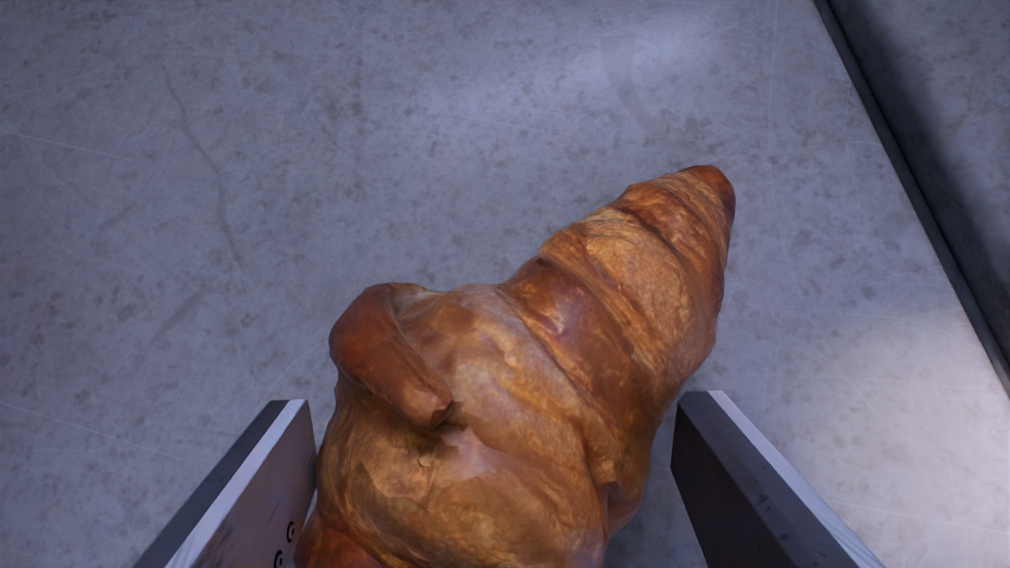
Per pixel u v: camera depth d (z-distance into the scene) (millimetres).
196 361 159
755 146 157
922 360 139
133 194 173
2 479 157
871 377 140
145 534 149
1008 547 129
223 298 162
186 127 177
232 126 176
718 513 96
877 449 136
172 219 170
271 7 185
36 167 179
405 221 162
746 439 97
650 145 160
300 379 154
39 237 173
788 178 154
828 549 72
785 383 141
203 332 161
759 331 145
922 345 140
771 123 158
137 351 161
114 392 159
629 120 162
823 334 143
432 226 161
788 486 84
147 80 183
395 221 163
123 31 188
